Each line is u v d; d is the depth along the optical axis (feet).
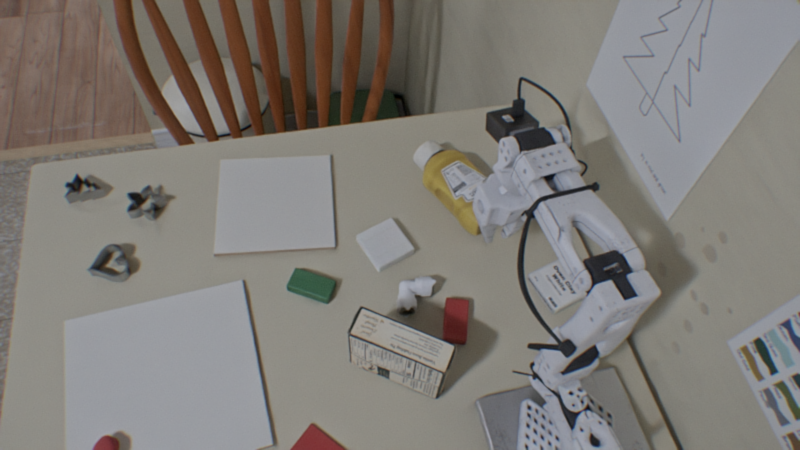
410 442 2.111
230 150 2.766
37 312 2.270
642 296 1.513
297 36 3.501
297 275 2.386
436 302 2.418
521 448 2.037
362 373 2.234
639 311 1.578
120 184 2.617
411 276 2.475
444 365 1.972
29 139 5.772
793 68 1.503
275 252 2.486
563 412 1.981
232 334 2.256
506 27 3.210
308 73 5.436
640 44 2.090
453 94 4.325
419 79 5.225
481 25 3.566
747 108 1.665
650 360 2.347
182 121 4.480
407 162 2.806
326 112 3.939
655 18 1.990
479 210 2.043
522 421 2.084
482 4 3.497
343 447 2.084
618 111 2.288
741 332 1.830
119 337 2.217
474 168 2.637
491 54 3.482
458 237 2.598
